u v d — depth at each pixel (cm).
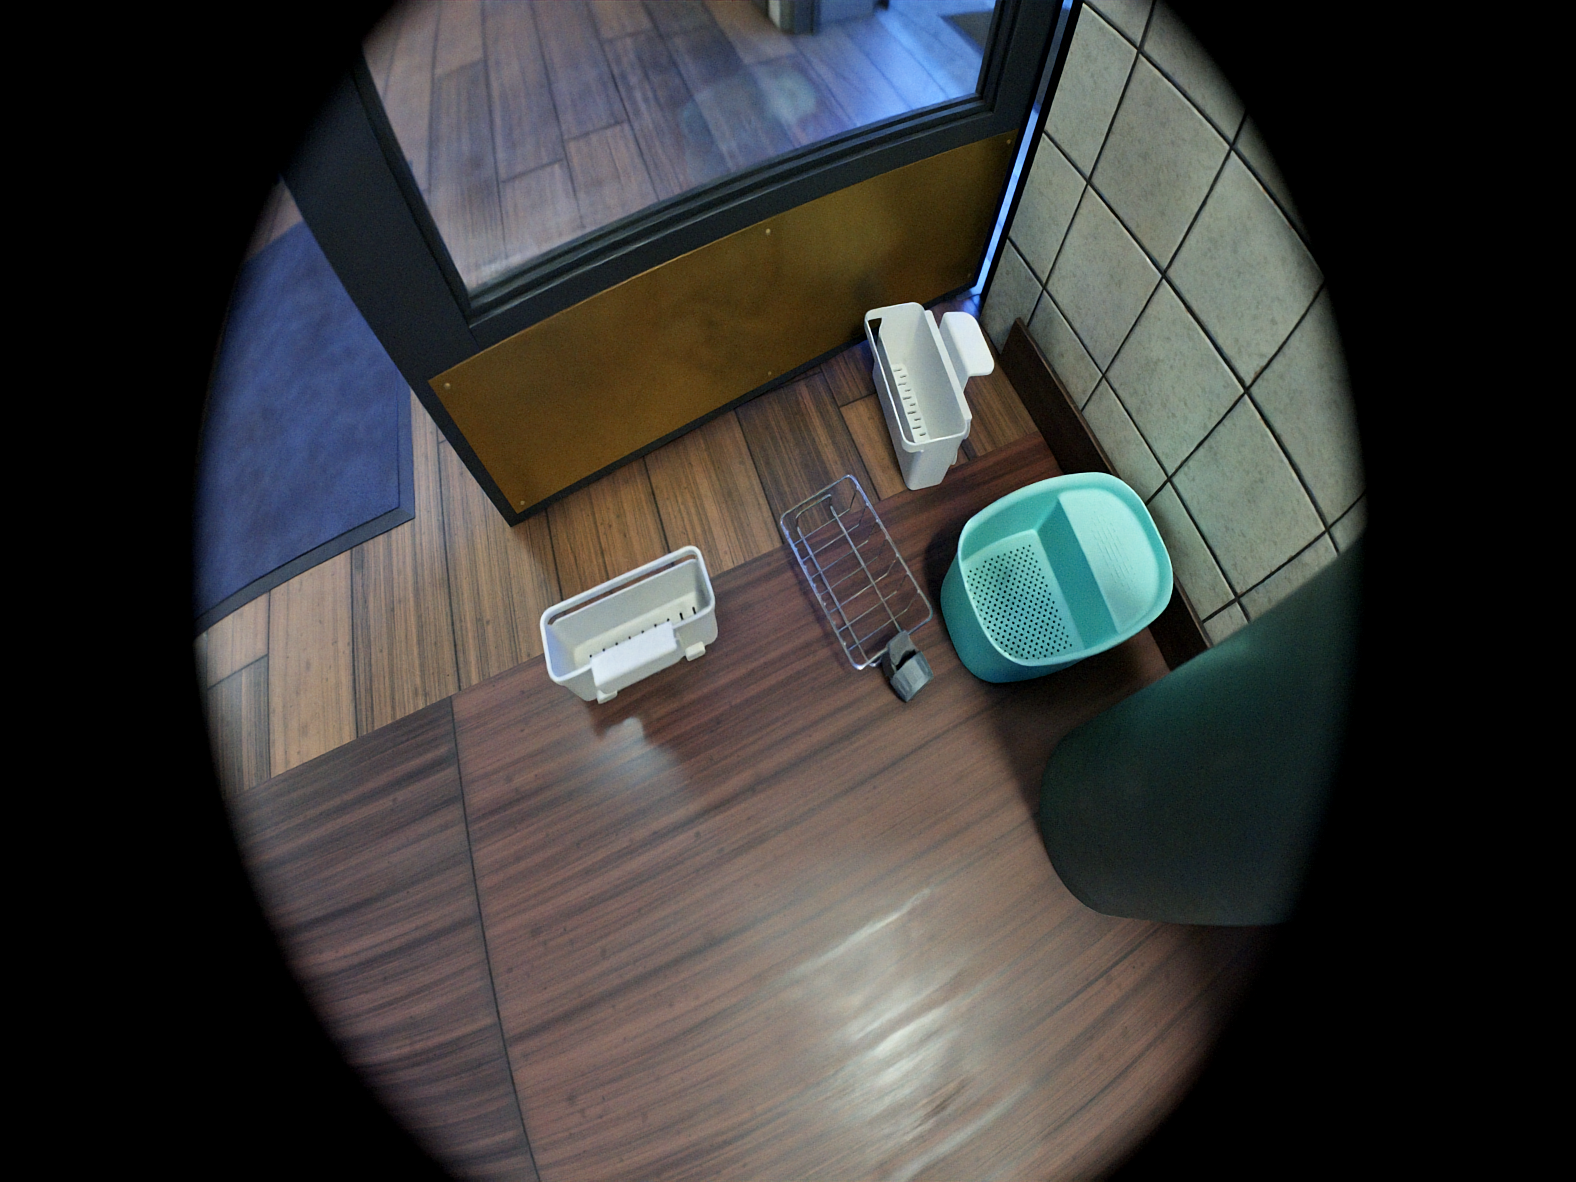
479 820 63.4
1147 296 59.9
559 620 64.8
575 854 62.4
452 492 80.4
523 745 66.9
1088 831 53.0
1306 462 45.9
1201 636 64.0
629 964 58.2
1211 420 56.2
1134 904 49.4
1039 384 81.9
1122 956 58.0
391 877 60.5
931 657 71.6
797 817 64.3
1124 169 57.2
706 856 62.6
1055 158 66.5
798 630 72.8
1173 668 70.0
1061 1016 56.0
